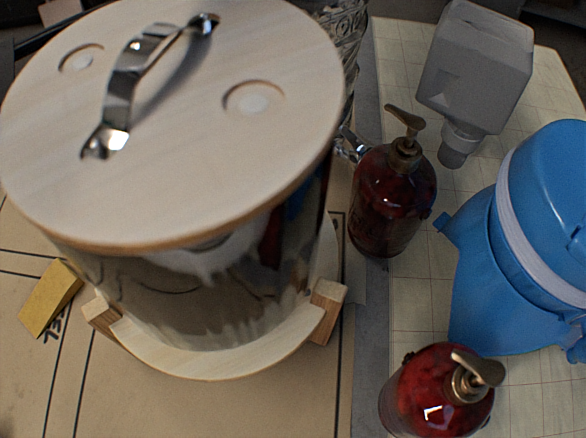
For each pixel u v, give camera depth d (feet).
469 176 1.959
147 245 0.540
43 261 1.713
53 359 1.490
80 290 1.649
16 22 7.696
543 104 2.254
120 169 0.594
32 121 0.651
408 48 2.458
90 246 0.545
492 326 1.331
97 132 0.639
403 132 2.093
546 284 1.052
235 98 0.680
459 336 1.497
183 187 0.578
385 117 2.144
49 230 0.544
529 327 1.246
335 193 1.902
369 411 1.426
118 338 1.147
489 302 1.317
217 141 0.620
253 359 1.128
